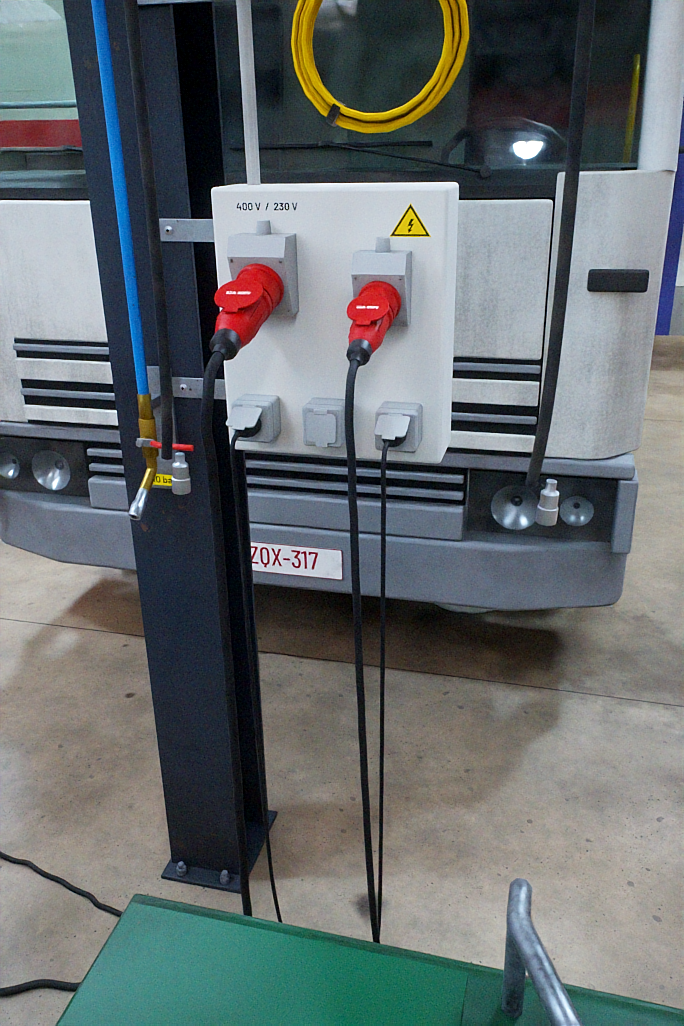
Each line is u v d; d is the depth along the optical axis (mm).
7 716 2909
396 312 1396
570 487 2639
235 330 1306
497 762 2646
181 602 1954
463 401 2530
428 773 2605
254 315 1341
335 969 995
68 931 2113
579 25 919
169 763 2154
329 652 3230
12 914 2164
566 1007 802
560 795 2510
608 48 3833
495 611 3488
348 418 1255
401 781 2575
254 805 2392
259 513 2851
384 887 2214
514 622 3406
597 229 2287
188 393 1742
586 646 3237
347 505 2757
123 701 2972
